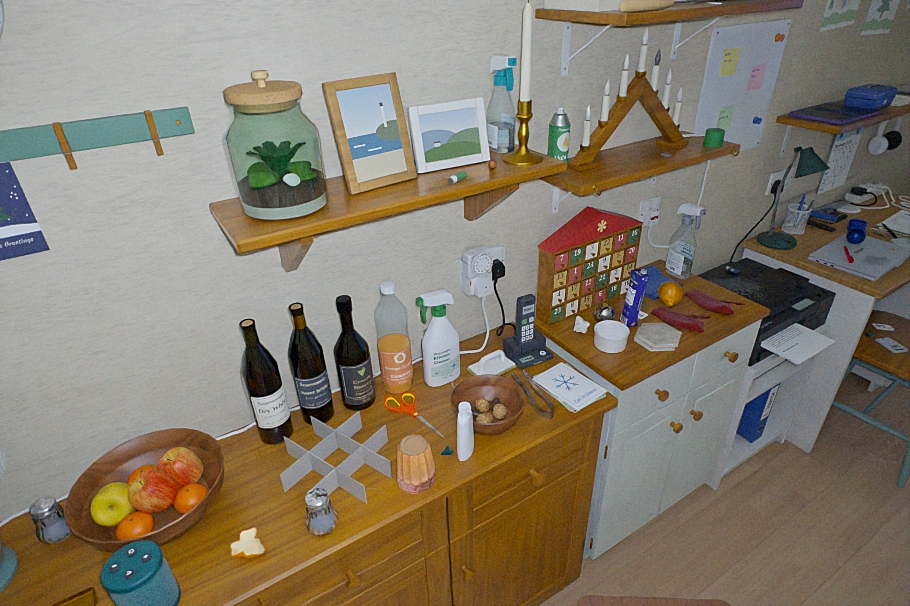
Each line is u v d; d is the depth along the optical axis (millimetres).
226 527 1036
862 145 2390
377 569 1120
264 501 1085
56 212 915
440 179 1113
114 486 1021
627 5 1048
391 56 1106
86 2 823
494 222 1443
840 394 2489
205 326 1139
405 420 1269
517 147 1294
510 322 1606
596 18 1100
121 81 887
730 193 1990
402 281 1363
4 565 953
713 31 1568
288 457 1182
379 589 1154
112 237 976
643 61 1363
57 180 897
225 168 1028
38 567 976
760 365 1773
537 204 1498
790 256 2023
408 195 1040
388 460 1100
